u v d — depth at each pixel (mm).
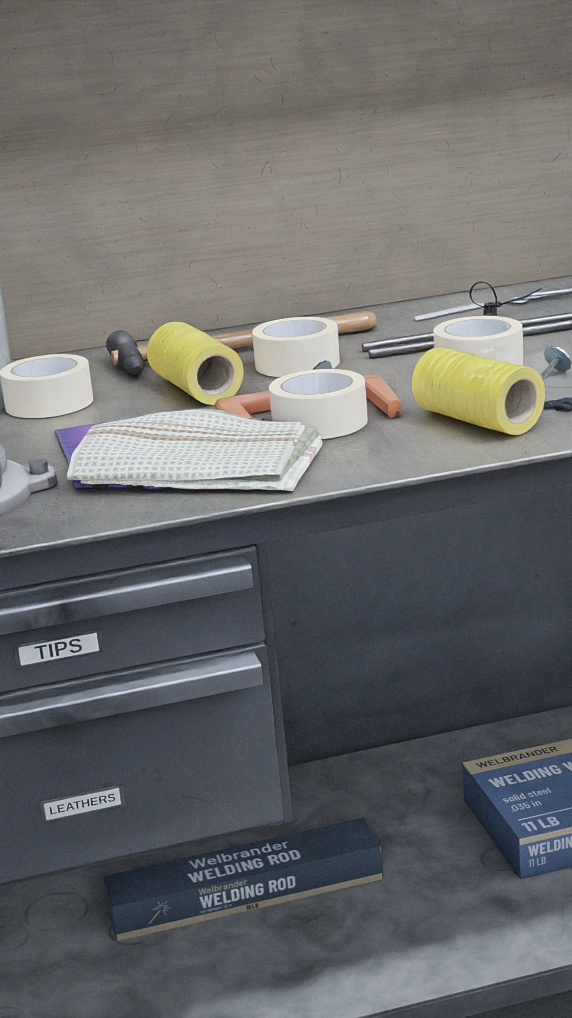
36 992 1968
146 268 2132
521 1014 2118
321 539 2384
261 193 2138
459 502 1650
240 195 2131
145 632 1606
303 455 1637
